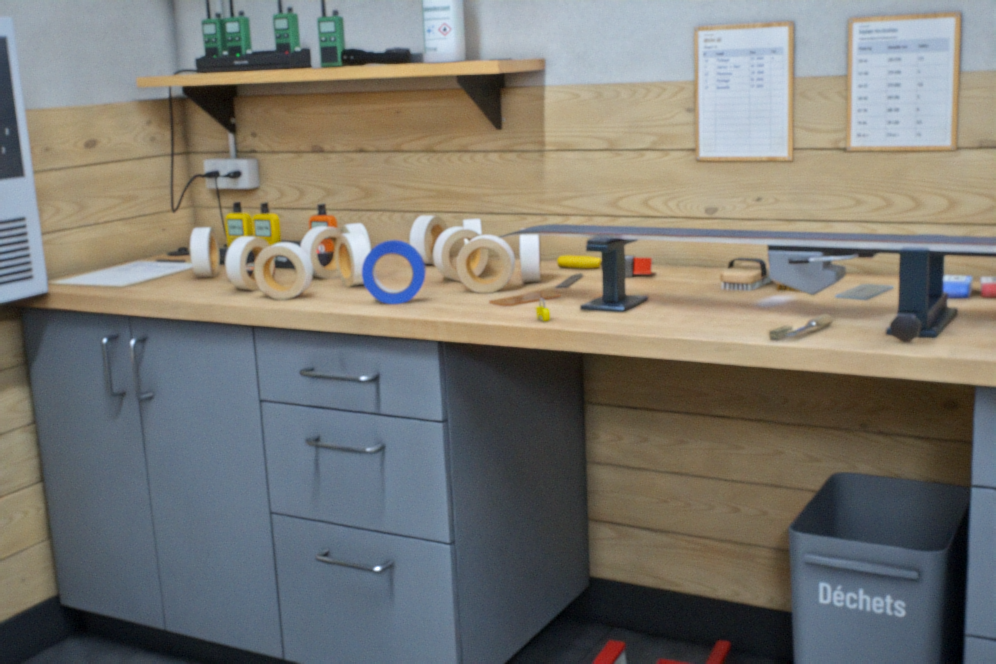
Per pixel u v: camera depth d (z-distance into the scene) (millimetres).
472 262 2668
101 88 3055
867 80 2421
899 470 2563
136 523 2825
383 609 2515
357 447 2401
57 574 3005
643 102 2662
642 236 2213
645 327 2121
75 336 2789
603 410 2875
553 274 2671
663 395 2791
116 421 2783
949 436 2498
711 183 2627
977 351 1855
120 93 3110
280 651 2687
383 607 2514
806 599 2249
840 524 2544
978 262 2398
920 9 2353
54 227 2952
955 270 2422
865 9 2402
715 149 2602
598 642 2918
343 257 2668
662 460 2828
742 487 2745
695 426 2769
